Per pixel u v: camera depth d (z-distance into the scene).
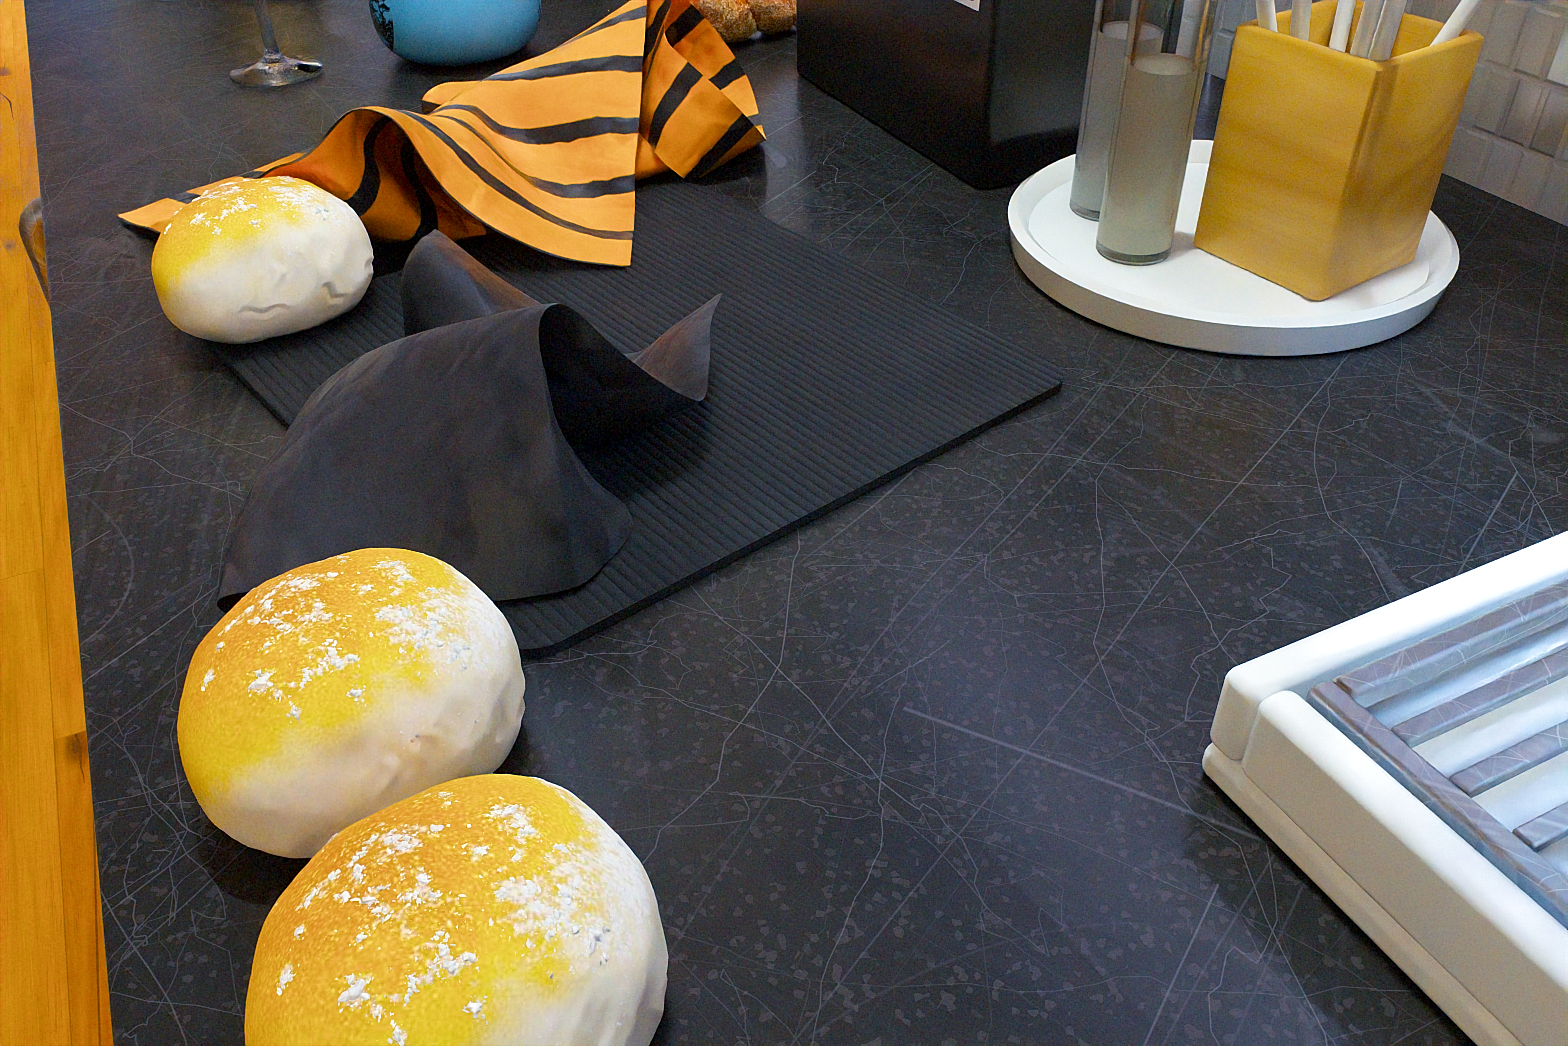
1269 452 0.475
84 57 0.862
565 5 0.943
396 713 0.313
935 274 0.593
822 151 0.713
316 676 0.310
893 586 0.417
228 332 0.521
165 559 0.434
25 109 3.300
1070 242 0.597
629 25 0.679
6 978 1.294
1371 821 0.296
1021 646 0.394
